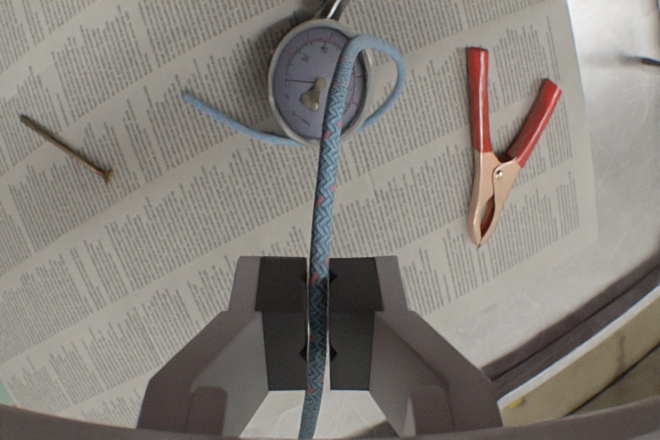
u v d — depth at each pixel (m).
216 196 0.274
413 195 0.298
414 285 0.317
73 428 0.053
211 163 0.268
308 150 0.277
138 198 0.264
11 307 0.265
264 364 0.091
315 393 0.104
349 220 0.294
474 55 0.267
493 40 0.277
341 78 0.107
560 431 0.056
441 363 0.076
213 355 0.076
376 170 0.288
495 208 0.296
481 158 0.285
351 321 0.088
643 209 0.343
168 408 0.066
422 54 0.272
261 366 0.090
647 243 0.355
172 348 0.297
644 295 0.349
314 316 0.097
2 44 0.217
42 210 0.253
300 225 0.289
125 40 0.236
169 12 0.237
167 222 0.272
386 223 0.300
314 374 0.103
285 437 0.335
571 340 0.353
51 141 0.238
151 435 0.054
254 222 0.283
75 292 0.272
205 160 0.266
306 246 0.294
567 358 0.344
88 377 0.291
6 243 0.252
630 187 0.333
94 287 0.274
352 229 0.297
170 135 0.258
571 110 0.302
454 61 0.277
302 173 0.280
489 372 0.355
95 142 0.249
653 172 0.335
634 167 0.328
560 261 0.337
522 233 0.323
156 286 0.283
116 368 0.293
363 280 0.093
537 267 0.334
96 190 0.257
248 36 0.251
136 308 0.284
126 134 0.252
